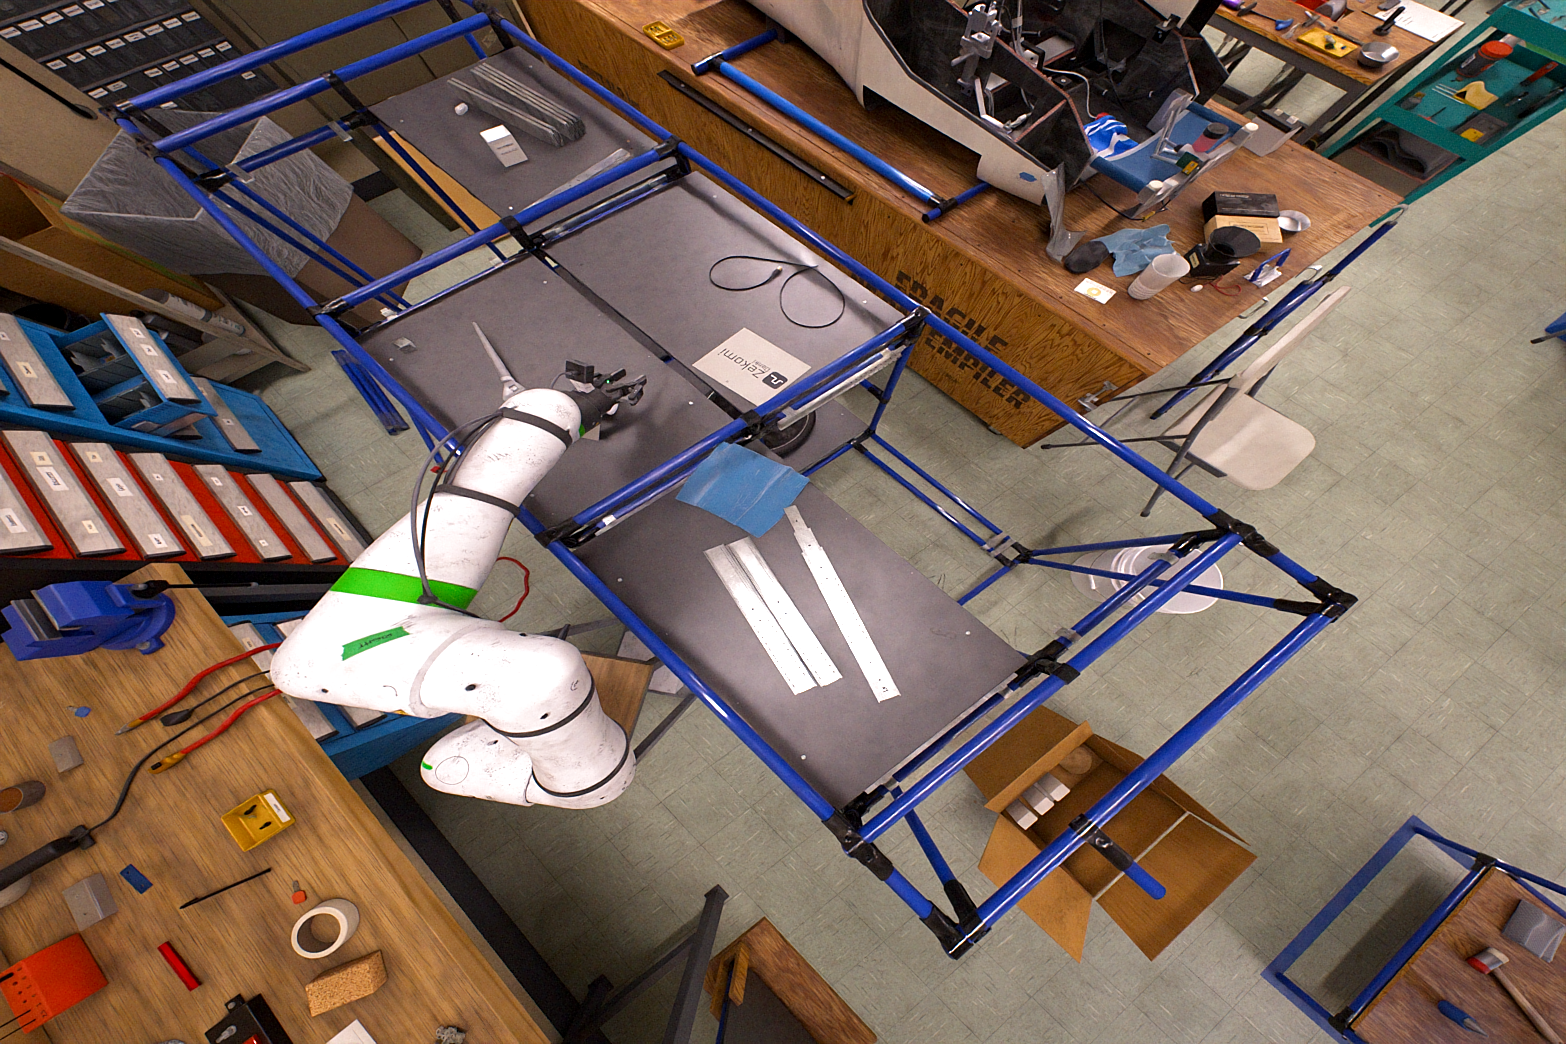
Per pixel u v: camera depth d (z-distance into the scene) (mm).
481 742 667
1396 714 1638
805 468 1743
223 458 1529
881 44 1061
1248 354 2049
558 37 1749
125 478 1176
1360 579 1771
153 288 1699
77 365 1462
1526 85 1822
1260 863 1512
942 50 1111
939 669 844
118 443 1310
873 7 1067
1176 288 1186
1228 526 840
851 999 1411
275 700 944
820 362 1023
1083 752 1538
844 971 1430
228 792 872
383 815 1452
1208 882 1074
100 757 889
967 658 849
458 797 1561
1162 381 2010
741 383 1006
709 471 943
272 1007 783
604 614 1730
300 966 799
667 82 1515
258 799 867
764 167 1518
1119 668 1680
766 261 1100
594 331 1044
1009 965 1435
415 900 833
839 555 902
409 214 2262
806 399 1015
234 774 881
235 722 906
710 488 917
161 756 889
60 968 770
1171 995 1415
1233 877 1054
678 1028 1026
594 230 1125
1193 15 1125
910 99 1113
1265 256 1214
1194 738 742
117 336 1375
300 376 2010
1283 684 1665
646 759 1594
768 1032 1253
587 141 1207
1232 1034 1389
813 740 811
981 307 1343
